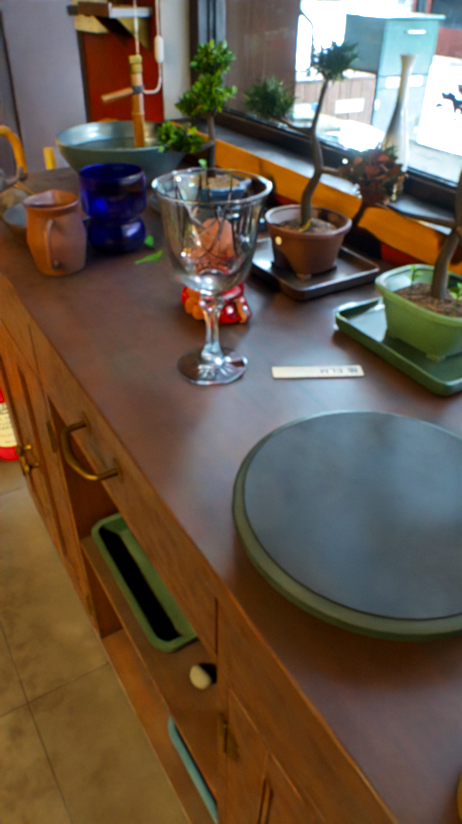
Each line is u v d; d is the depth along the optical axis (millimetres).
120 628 1158
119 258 762
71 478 884
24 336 789
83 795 996
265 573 333
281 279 674
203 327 618
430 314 523
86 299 667
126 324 621
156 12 1067
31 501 1558
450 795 266
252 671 400
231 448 464
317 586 320
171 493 423
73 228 689
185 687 766
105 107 1406
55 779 1016
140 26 1091
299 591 319
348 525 355
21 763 1036
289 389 530
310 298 670
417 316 541
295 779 395
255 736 442
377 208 754
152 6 1072
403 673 315
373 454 408
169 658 798
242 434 478
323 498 373
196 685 758
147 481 435
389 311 573
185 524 400
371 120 3672
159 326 618
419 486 383
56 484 1026
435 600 313
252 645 347
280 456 405
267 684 382
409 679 313
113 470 551
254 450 412
